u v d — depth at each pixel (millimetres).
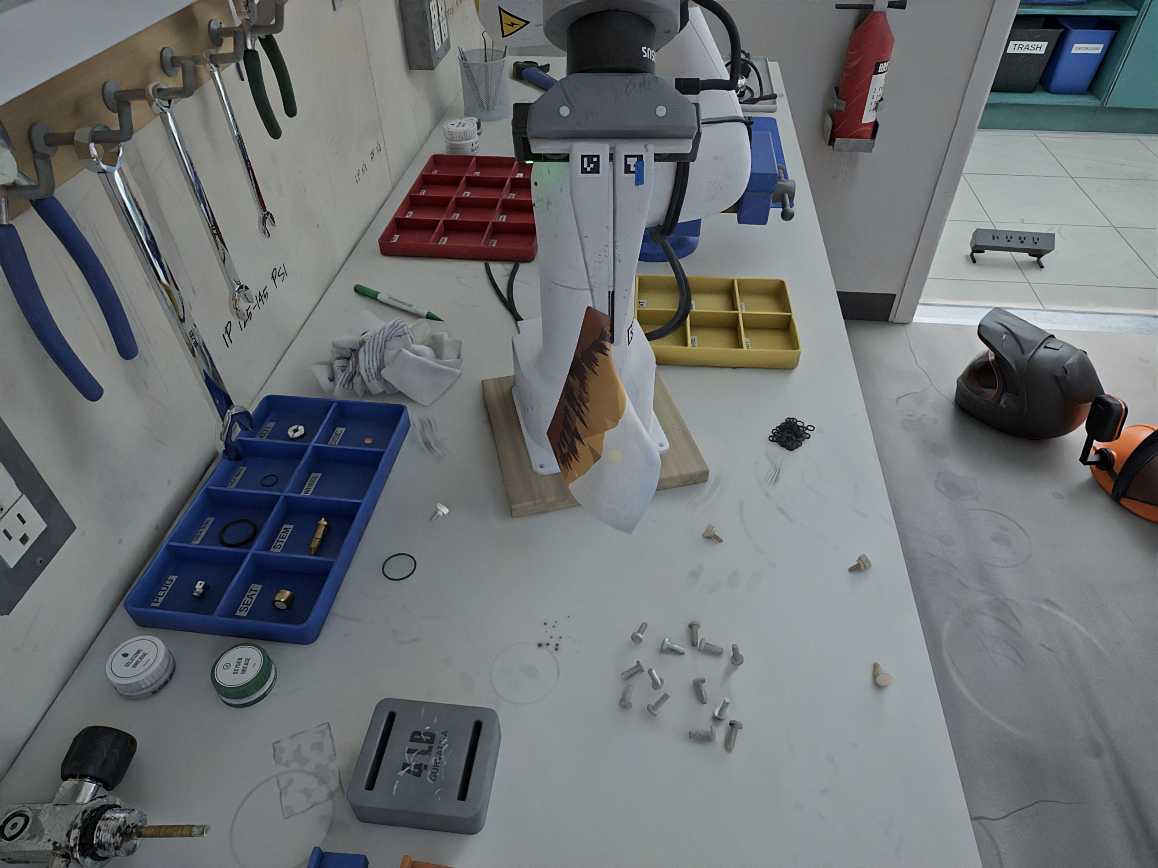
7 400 500
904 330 2479
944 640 1631
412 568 639
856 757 518
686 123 419
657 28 431
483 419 779
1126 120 3605
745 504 689
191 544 629
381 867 470
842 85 1978
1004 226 2993
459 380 826
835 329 890
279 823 490
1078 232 2952
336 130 968
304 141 884
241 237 765
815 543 655
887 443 2086
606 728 535
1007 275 2724
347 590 624
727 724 536
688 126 419
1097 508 1904
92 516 584
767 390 808
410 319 914
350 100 1004
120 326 515
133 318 615
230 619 574
